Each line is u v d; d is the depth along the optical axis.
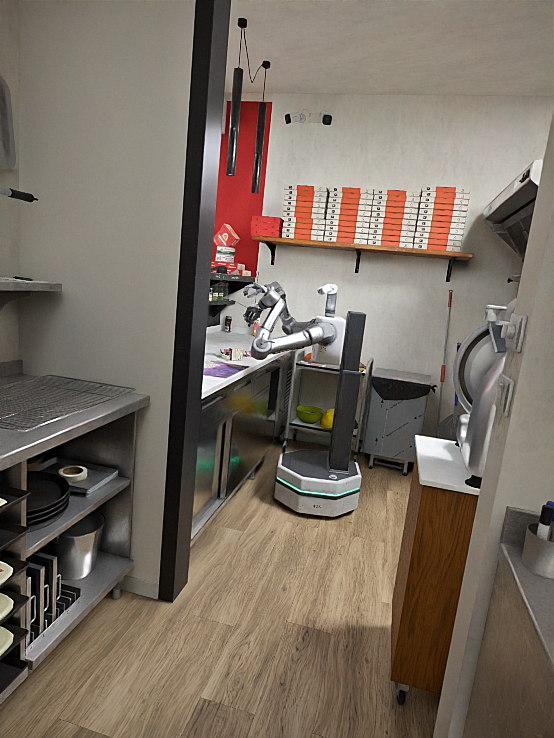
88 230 1.869
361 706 1.628
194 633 1.878
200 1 1.630
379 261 3.899
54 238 1.912
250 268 4.173
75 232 1.884
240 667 1.738
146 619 1.926
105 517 2.007
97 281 1.894
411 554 1.509
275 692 1.648
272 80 3.659
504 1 2.418
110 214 1.836
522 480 1.014
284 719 1.551
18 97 1.853
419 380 3.578
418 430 3.629
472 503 1.437
